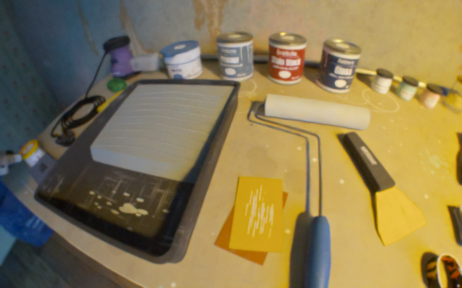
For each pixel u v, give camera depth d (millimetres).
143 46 746
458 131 359
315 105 369
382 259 201
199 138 331
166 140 334
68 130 398
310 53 619
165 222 259
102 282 767
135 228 251
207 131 340
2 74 732
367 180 289
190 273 212
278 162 333
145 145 330
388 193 260
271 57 486
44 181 241
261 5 541
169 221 260
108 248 229
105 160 339
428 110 426
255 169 325
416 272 176
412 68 526
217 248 236
